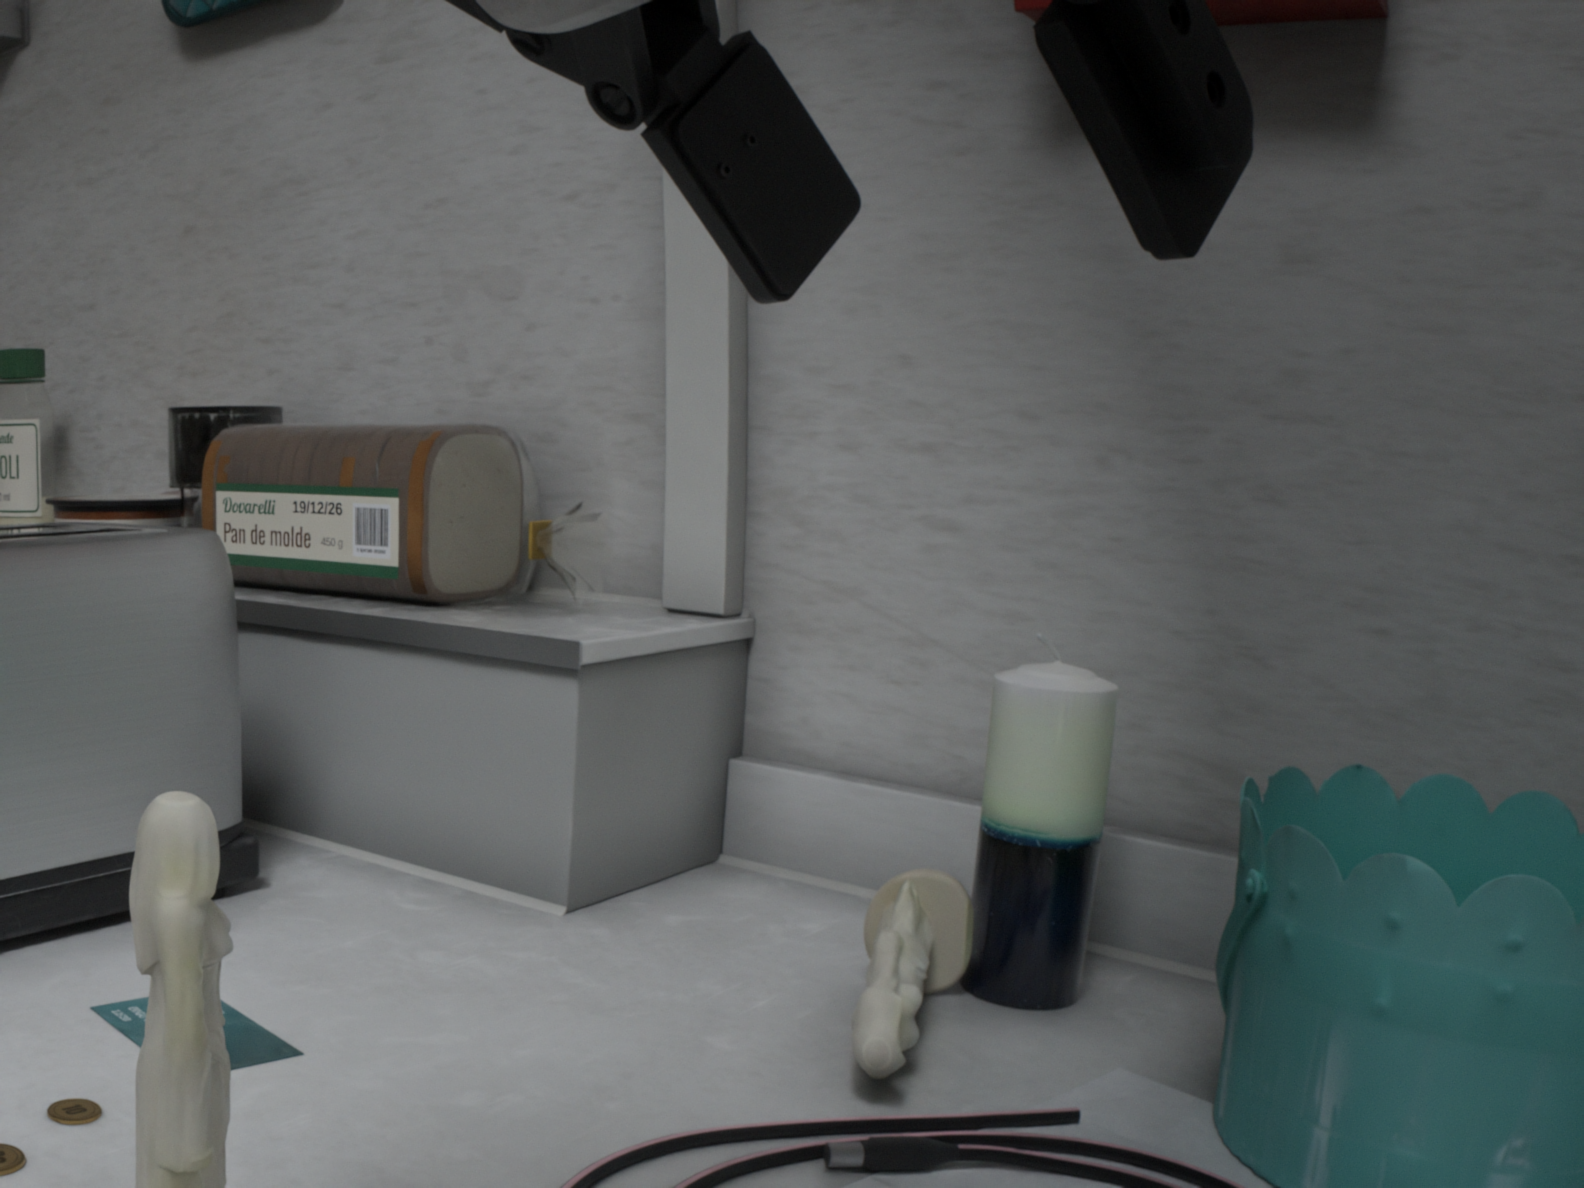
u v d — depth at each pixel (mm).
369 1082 571
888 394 729
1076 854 573
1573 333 434
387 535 873
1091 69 157
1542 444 455
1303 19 502
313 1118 542
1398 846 474
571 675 737
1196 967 610
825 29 714
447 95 939
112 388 1279
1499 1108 340
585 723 743
